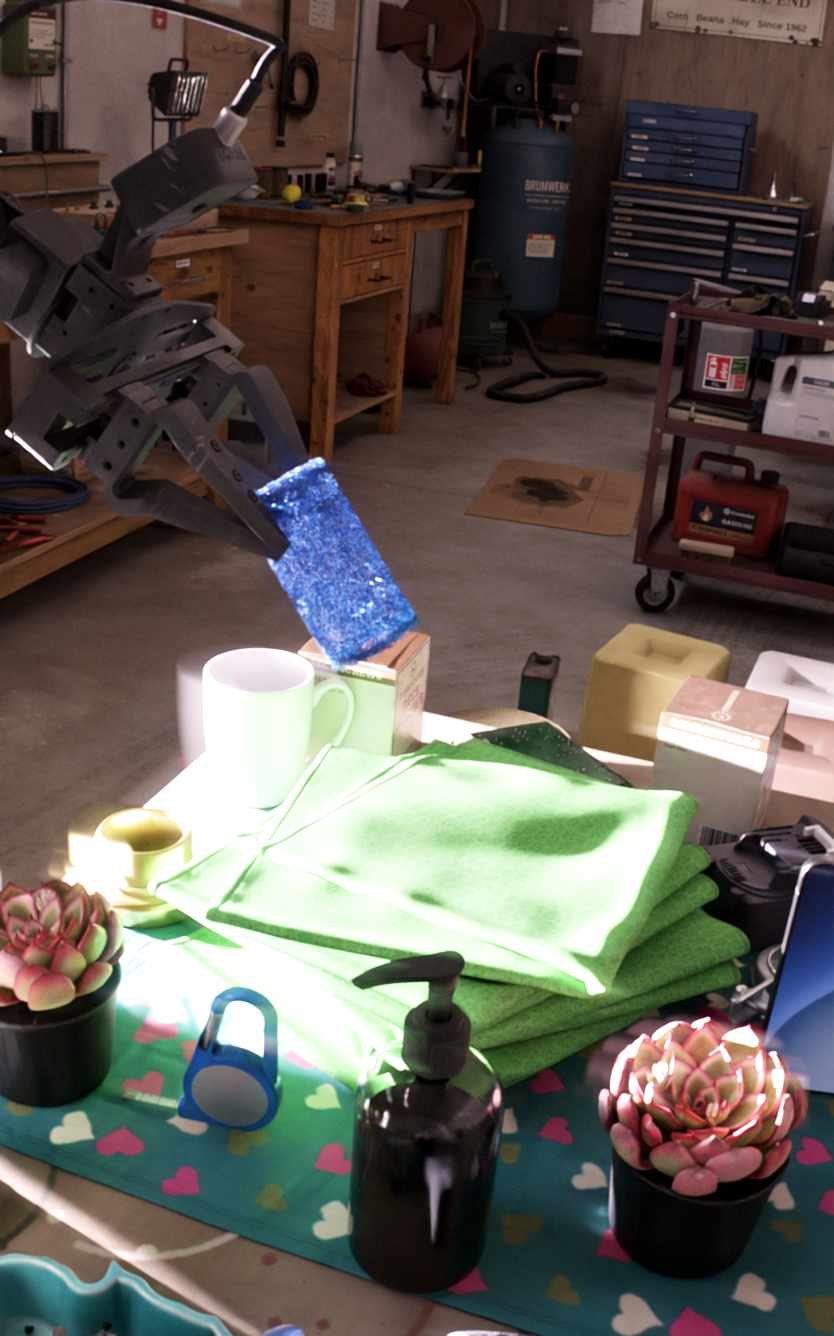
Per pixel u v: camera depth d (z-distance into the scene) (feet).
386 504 13.954
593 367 22.364
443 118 21.463
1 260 1.707
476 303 20.848
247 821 3.222
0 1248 1.956
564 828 2.714
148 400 1.706
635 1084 1.983
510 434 17.310
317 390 14.606
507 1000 2.217
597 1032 2.522
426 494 14.412
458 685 9.828
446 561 12.398
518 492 14.716
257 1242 2.026
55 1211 2.041
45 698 9.103
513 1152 2.252
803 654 10.924
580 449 16.852
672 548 11.671
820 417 10.384
